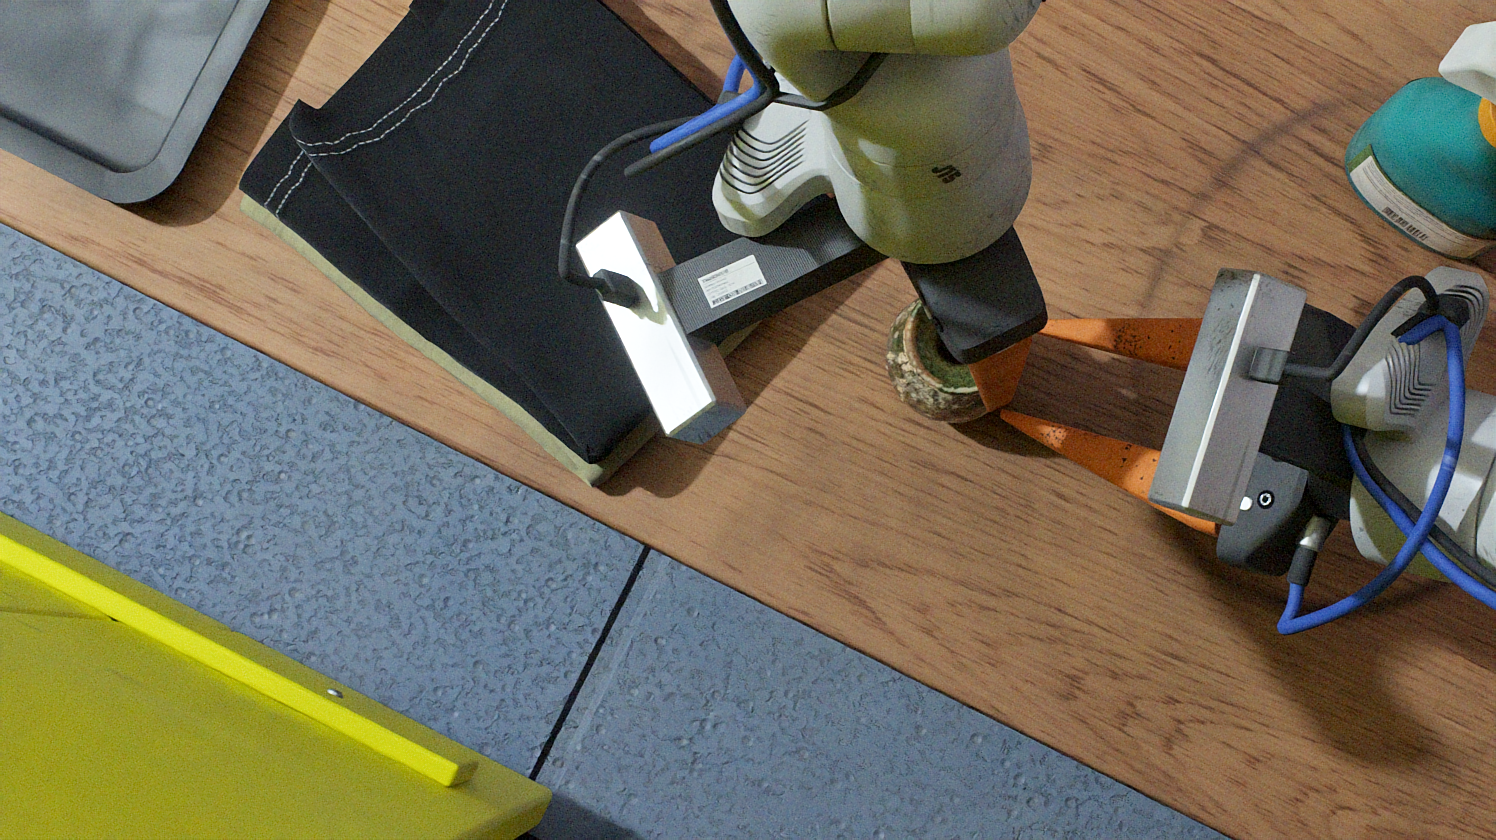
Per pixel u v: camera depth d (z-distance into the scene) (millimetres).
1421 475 1046
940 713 1174
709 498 1273
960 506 1272
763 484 1273
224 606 1178
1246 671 1266
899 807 1171
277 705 884
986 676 1266
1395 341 1034
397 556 1180
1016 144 997
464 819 824
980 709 1265
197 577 1179
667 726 1174
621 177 1258
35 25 1288
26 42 1287
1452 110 1164
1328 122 1289
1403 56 1292
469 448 1275
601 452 1240
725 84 1044
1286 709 1264
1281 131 1288
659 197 1250
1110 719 1264
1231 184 1286
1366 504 1062
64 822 489
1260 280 995
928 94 934
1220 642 1267
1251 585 1269
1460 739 1263
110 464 1183
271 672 897
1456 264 1283
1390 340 1035
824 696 1175
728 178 1031
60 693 655
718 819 1170
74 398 1186
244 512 1182
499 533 1181
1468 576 1030
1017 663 1266
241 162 1286
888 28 867
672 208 1249
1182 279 1282
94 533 1181
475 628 1177
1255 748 1263
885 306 1281
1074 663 1266
